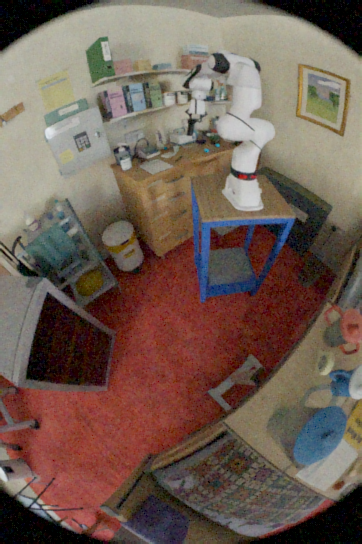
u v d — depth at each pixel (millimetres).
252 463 303
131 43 431
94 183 1206
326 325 351
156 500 236
